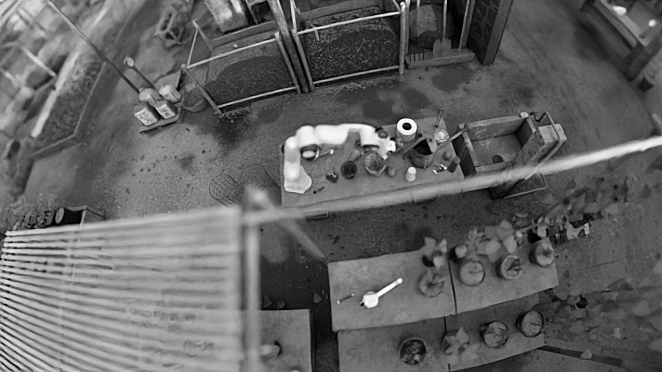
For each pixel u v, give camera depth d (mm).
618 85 1947
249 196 916
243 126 3562
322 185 2178
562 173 1993
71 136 4705
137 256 3247
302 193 2205
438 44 2843
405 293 1549
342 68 3157
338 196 2097
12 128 6907
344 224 2627
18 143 5204
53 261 1030
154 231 905
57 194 4473
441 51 2915
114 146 4366
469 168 2093
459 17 2997
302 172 2010
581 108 2112
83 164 4513
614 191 770
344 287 1693
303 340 1742
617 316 605
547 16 2733
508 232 1179
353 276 1705
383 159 1978
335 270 1760
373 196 756
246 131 3508
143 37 5920
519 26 2845
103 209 3784
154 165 3800
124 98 4928
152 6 6759
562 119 2179
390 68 3067
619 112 1853
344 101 3230
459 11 2940
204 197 3288
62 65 7855
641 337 484
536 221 1531
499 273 1327
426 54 3092
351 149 2227
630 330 1102
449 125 2668
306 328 1774
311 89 3424
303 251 2639
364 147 1668
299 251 2658
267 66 3126
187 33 5194
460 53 2936
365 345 1735
